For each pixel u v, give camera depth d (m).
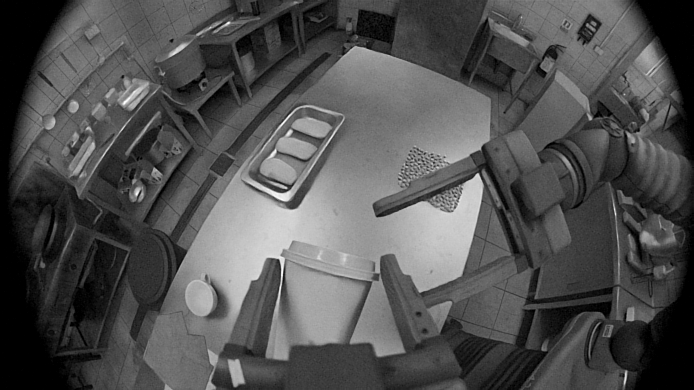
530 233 0.131
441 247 0.542
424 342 0.096
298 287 0.161
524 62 1.436
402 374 0.071
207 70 1.559
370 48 2.136
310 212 0.571
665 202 0.061
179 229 1.356
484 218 1.490
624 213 0.574
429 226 0.566
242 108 1.877
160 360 0.342
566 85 1.112
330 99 0.750
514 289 1.252
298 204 0.579
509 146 0.150
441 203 0.585
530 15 1.259
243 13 1.571
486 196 1.570
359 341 0.440
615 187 0.121
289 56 2.278
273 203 0.577
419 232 0.558
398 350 0.430
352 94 0.766
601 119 0.113
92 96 0.744
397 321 0.133
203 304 0.436
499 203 0.167
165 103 1.050
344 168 0.630
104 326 0.858
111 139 0.750
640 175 0.082
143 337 0.932
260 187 0.553
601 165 0.105
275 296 0.155
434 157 0.660
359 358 0.062
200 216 1.412
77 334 0.707
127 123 0.804
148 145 1.381
